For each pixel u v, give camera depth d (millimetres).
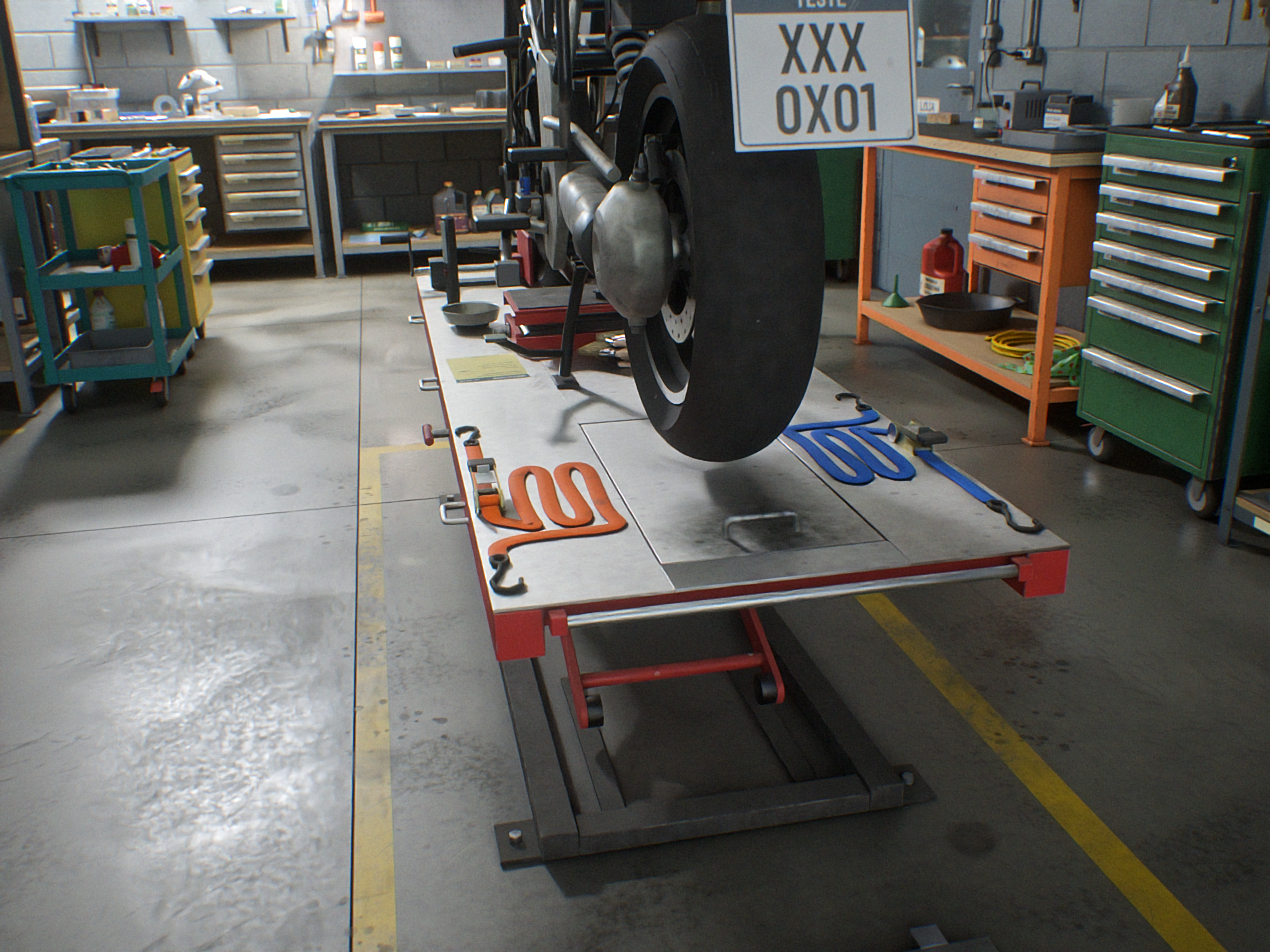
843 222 6261
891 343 5092
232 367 4957
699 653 2525
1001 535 1579
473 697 2374
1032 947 1685
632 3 1846
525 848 1908
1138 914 1744
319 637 2634
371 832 1968
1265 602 2691
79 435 4102
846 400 2194
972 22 5011
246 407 4384
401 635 2635
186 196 5050
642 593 1437
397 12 7132
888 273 6083
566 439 2011
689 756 2159
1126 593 2751
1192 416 3078
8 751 2226
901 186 5838
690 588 1449
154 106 6721
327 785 2099
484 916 1771
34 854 1934
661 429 1760
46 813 2039
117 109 6617
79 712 2354
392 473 3656
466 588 2858
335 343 5329
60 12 6785
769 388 1531
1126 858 1862
